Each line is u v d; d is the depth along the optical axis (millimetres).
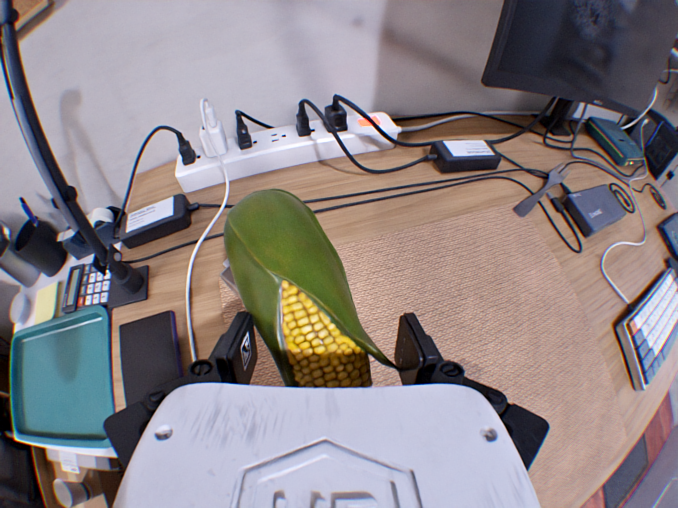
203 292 265
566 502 133
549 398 200
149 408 78
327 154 357
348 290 157
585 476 144
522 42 175
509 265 278
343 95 389
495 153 344
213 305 258
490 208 321
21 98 87
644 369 175
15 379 228
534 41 173
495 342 235
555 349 226
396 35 315
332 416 63
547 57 190
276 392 71
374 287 266
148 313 250
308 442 55
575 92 236
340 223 309
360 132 344
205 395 67
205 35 249
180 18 217
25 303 317
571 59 190
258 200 149
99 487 397
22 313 301
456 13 288
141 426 71
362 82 376
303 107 309
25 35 105
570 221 322
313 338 122
